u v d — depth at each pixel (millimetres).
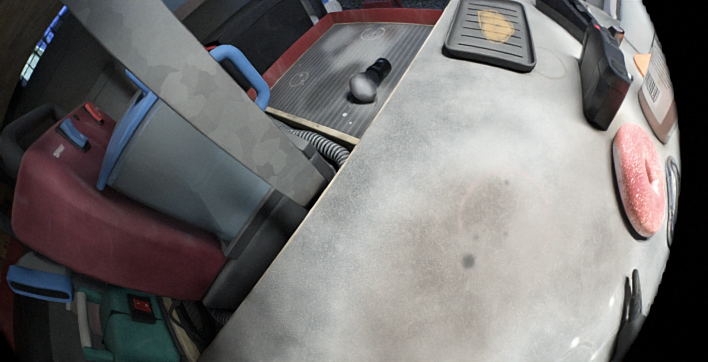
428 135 155
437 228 121
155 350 227
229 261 257
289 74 597
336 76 494
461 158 134
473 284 94
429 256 115
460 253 107
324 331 117
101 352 143
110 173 127
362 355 99
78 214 104
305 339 118
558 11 114
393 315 106
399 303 109
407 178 147
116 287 281
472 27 182
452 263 106
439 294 101
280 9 601
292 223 302
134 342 204
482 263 97
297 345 117
